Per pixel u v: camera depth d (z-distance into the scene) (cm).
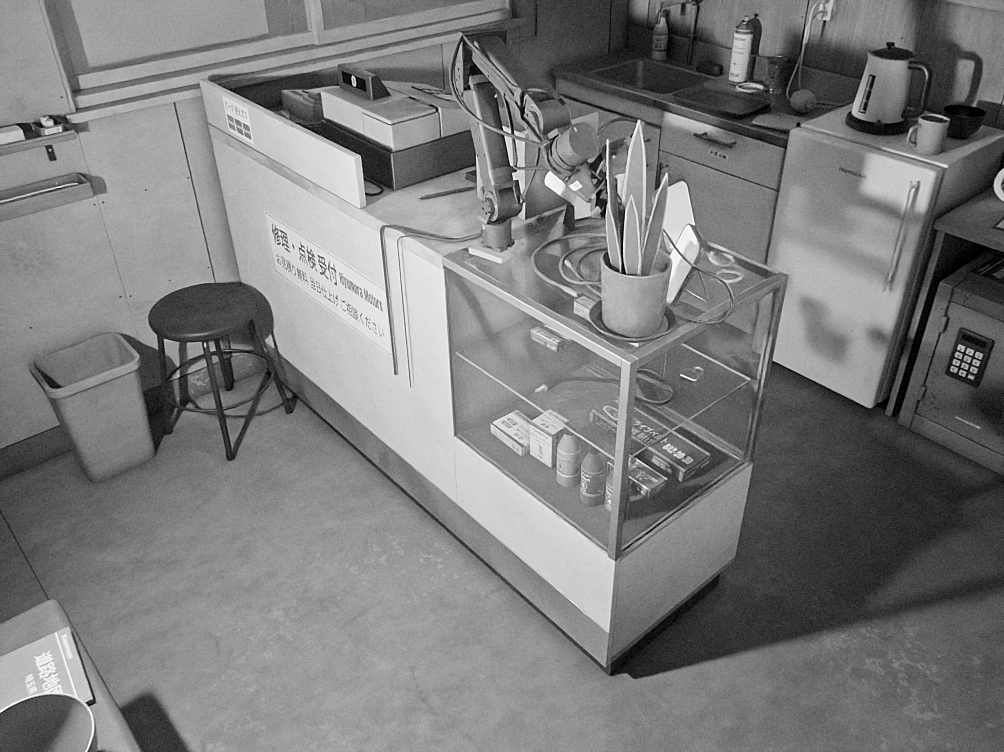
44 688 147.2
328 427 279.4
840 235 263.5
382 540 237.9
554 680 200.8
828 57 296.9
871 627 212.9
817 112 290.5
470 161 223.0
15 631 158.6
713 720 192.1
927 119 245.4
